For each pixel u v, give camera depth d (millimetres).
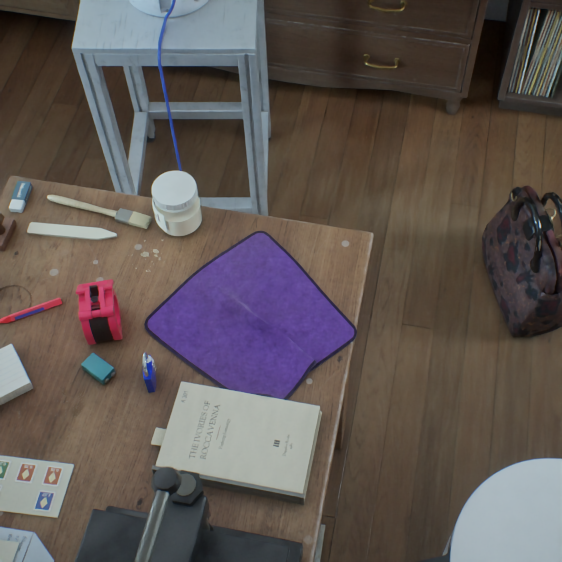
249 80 1974
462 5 2360
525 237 2141
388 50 2537
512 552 1312
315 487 1262
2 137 2680
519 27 2427
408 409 2184
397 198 2549
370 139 2675
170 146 2661
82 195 1554
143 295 1440
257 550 1086
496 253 2285
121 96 2775
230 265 1469
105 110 2044
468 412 2180
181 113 2564
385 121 2715
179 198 1436
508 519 1339
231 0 1970
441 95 2645
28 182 1553
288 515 1240
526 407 2188
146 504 1249
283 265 1469
